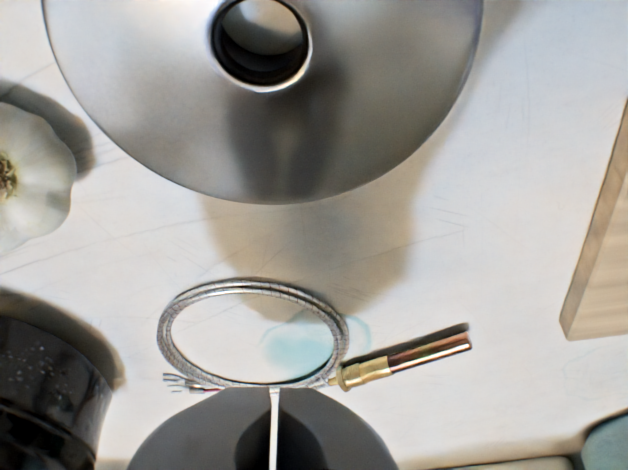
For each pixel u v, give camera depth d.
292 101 0.136
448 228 0.207
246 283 0.225
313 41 0.124
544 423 0.343
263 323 0.252
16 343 0.220
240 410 0.144
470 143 0.178
